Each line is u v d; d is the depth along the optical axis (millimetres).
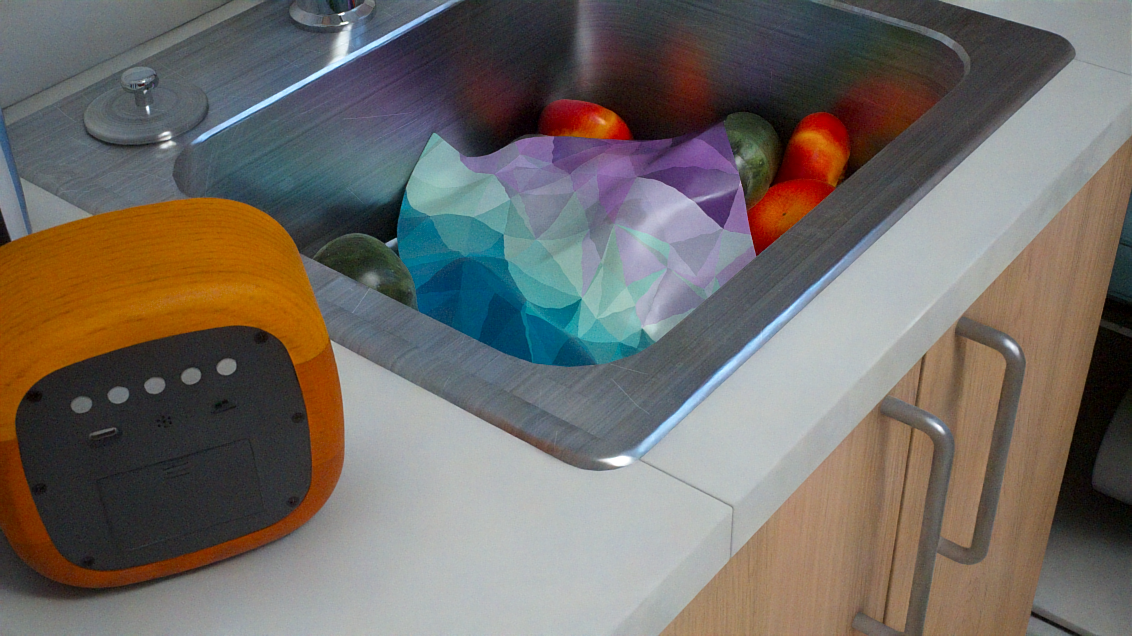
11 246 506
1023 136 792
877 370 653
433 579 554
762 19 958
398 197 951
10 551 572
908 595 912
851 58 929
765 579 702
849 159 962
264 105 842
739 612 691
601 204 891
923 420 730
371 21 918
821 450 634
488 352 656
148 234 506
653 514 578
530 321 822
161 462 516
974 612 1069
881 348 654
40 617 545
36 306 480
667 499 584
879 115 934
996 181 758
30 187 781
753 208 895
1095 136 790
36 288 487
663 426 613
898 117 926
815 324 669
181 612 545
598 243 859
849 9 916
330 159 894
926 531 765
